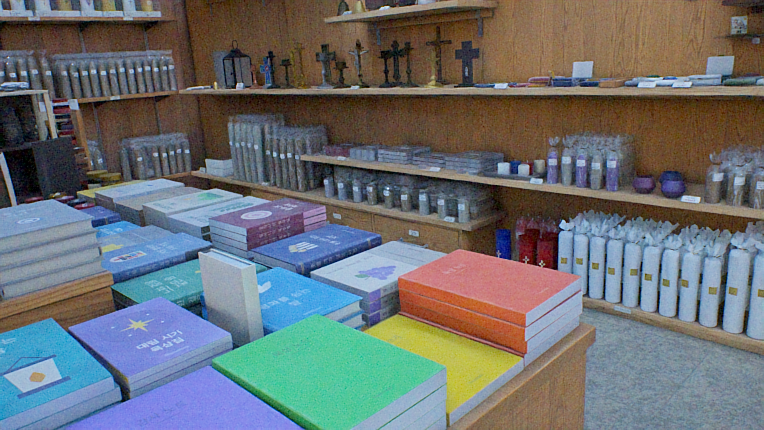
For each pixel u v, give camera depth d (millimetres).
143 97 4183
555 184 2212
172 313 741
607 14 2186
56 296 780
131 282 919
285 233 1111
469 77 2426
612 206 2341
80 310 808
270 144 3494
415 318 841
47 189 1725
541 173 2404
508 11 2470
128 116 4127
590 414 1572
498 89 2265
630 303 2081
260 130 3579
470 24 2616
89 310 817
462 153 2686
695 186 2056
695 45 2002
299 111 3632
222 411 556
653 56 2105
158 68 4041
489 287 791
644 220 2263
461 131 2786
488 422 649
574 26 2284
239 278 710
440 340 775
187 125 4449
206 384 605
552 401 773
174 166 4164
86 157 1886
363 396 555
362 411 532
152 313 745
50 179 1728
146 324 714
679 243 1928
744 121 1950
